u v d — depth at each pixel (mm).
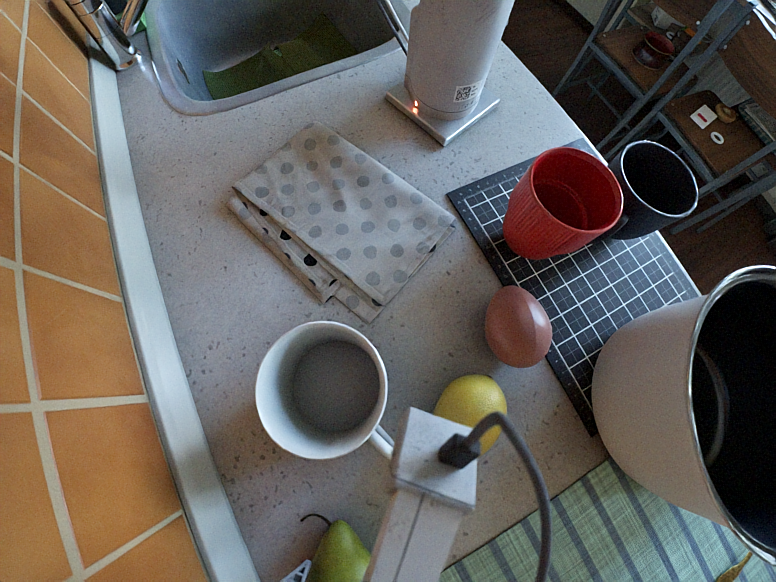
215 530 231
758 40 614
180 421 255
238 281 308
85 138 300
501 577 241
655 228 270
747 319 239
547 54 1620
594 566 243
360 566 208
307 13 594
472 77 303
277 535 248
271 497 256
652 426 199
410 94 362
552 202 297
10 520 112
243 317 299
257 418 274
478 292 312
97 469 171
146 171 343
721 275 1271
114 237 287
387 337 297
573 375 288
